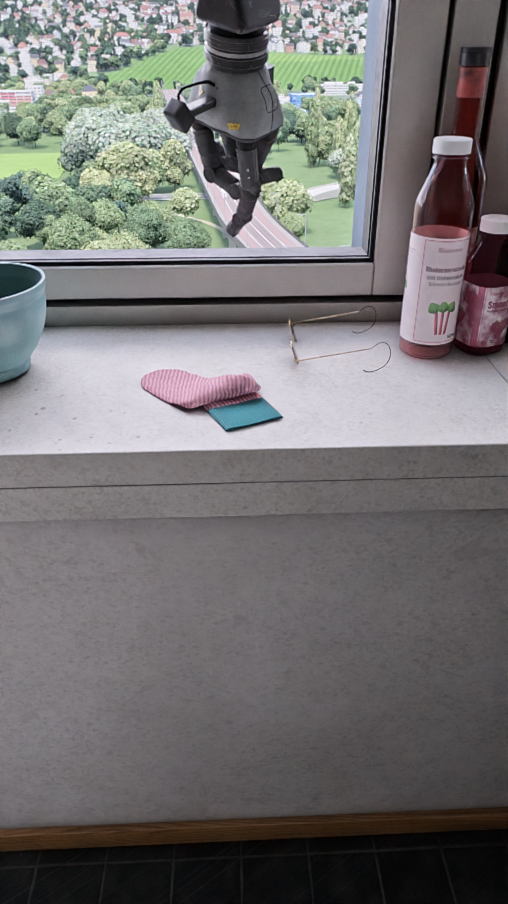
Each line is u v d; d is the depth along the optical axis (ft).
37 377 2.582
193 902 3.078
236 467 2.161
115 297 3.000
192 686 2.780
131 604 2.532
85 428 2.242
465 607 2.618
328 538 2.411
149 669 2.717
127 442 2.164
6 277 2.688
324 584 2.524
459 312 2.756
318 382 2.546
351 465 2.177
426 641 2.705
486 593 2.585
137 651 2.661
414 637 2.690
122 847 3.288
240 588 2.515
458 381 2.554
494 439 2.182
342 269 2.981
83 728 2.885
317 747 3.024
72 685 2.745
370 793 3.223
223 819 3.275
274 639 2.661
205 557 2.431
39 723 2.856
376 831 3.323
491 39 2.550
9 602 2.500
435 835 3.339
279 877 3.170
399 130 2.701
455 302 2.619
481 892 3.115
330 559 2.462
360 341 2.895
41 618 2.548
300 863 3.225
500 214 2.611
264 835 3.297
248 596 2.538
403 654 2.738
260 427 2.249
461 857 3.248
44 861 3.231
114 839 3.256
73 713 2.833
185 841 3.293
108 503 2.211
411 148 2.737
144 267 2.939
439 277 2.541
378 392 2.474
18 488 2.169
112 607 2.535
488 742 3.061
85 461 2.125
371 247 2.963
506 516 2.396
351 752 3.054
